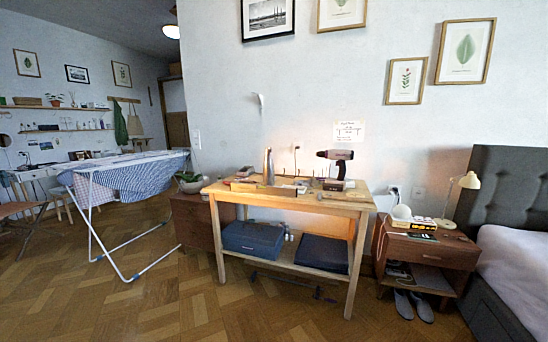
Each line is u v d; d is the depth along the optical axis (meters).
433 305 1.178
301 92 1.344
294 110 1.395
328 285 1.385
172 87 3.994
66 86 2.568
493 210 1.046
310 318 1.136
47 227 2.188
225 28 1.393
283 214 1.669
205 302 1.250
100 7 2.126
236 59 1.432
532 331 0.652
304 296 1.295
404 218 1.139
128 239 1.980
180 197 1.543
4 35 1.879
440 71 1.080
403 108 1.216
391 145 1.300
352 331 1.048
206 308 1.206
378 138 1.316
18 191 2.191
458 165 1.194
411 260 1.051
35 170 2.048
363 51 1.151
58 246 1.817
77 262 1.598
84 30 2.600
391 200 1.398
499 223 1.041
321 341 1.001
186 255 1.735
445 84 1.092
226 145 1.670
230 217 1.709
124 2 2.089
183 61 1.586
